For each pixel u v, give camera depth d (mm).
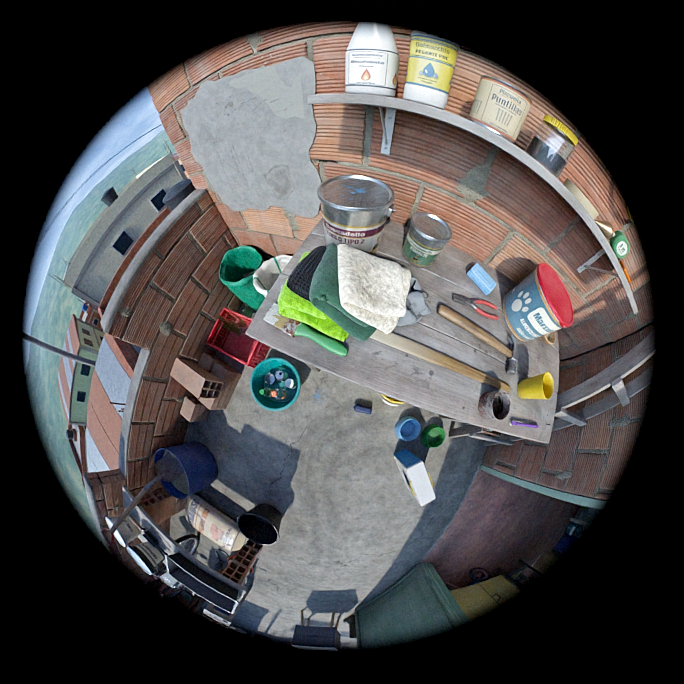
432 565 621
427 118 199
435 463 1032
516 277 479
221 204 731
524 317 368
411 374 409
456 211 418
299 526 883
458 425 1111
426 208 462
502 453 839
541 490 355
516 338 431
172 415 919
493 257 481
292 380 1147
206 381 899
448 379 403
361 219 351
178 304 807
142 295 557
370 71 87
